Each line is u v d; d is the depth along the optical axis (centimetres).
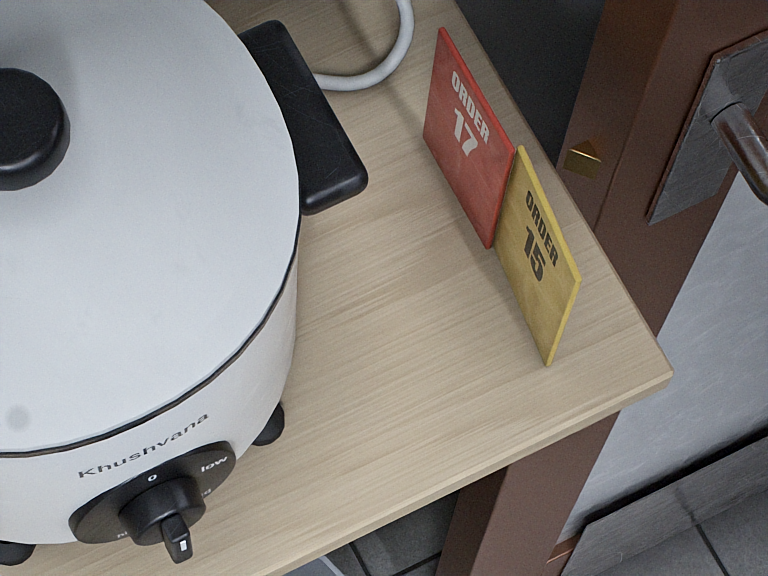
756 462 172.0
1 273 69.2
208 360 70.4
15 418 69.7
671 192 95.4
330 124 76.5
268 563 83.9
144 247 70.0
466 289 87.1
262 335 72.6
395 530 188.4
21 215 69.4
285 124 72.8
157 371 70.1
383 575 187.3
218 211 71.0
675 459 161.5
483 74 89.8
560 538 168.6
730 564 187.3
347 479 84.8
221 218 71.0
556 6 113.0
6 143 66.9
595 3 115.0
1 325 69.5
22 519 77.9
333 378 86.0
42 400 69.7
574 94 125.6
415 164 88.7
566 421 85.5
